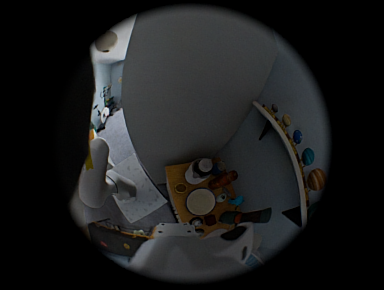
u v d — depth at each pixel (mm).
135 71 83
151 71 109
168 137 343
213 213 331
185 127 327
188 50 77
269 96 185
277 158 200
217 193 438
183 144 421
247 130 409
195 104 250
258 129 329
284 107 110
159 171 646
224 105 281
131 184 309
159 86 159
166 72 129
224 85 201
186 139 395
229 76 167
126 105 154
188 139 400
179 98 215
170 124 289
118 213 346
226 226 247
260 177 300
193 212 311
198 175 334
